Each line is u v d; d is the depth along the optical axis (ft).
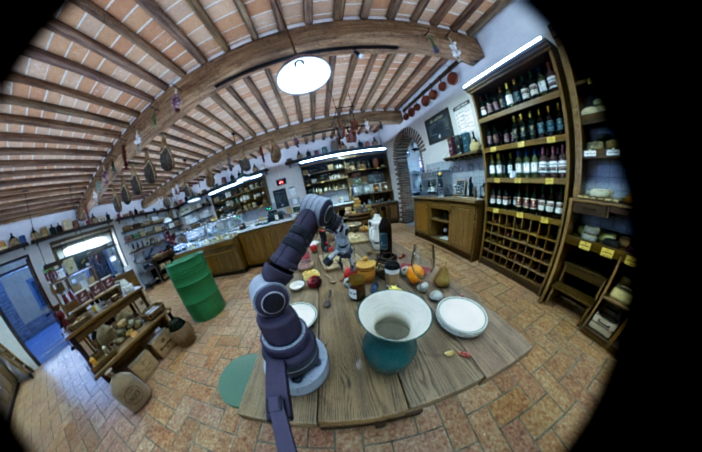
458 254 5.710
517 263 2.556
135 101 2.795
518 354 0.398
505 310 2.195
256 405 0.864
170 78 2.785
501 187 3.164
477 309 0.911
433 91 4.202
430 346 0.934
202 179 16.419
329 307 1.865
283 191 16.318
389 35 1.878
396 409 0.618
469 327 0.827
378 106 8.026
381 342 0.857
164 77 2.605
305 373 0.966
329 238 4.651
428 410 1.495
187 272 5.397
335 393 0.871
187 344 4.474
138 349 4.271
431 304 1.346
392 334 1.144
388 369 0.800
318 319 1.717
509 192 2.674
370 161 14.141
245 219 17.926
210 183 11.354
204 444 1.540
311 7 1.468
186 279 5.403
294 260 0.867
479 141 3.459
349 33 2.066
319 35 2.246
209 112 5.828
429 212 7.487
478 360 0.596
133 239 11.466
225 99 5.319
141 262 12.793
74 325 1.802
